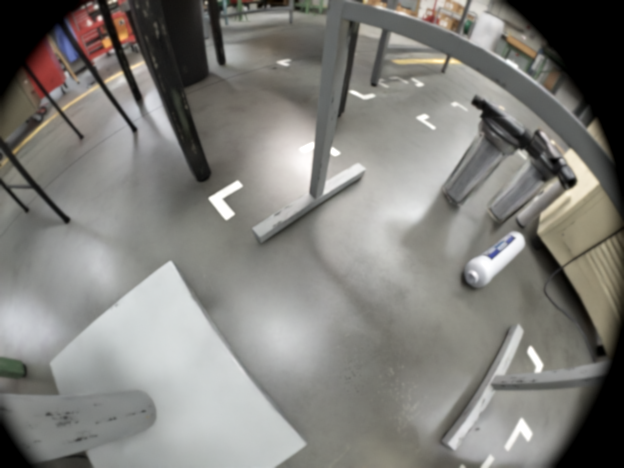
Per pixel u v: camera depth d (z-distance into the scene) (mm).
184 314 355
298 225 514
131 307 355
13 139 1032
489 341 396
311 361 392
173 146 648
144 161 622
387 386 370
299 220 520
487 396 315
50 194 587
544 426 273
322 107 308
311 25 1688
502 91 1336
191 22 600
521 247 441
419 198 563
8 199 608
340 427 339
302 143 643
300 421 344
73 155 687
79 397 163
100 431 155
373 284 457
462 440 282
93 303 420
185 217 522
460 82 1144
